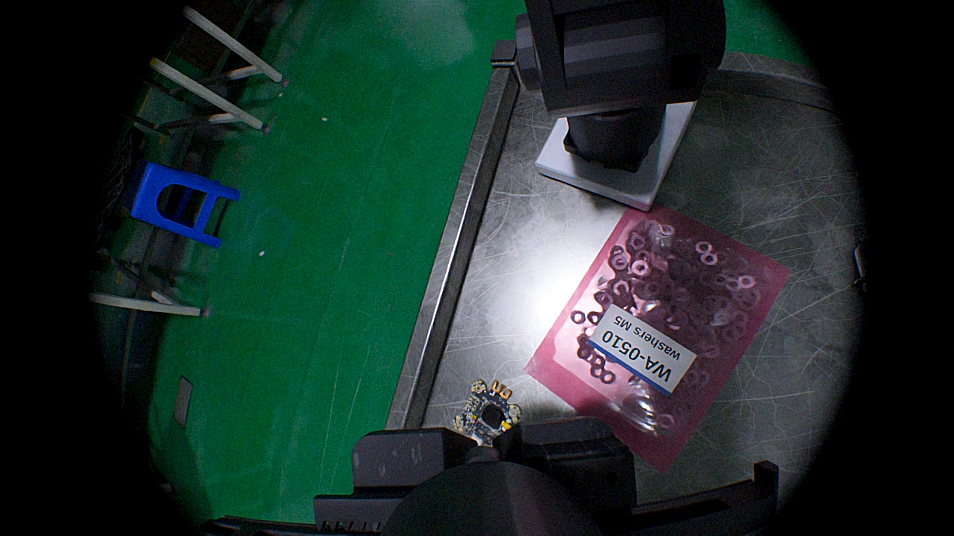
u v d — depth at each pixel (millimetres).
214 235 1787
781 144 207
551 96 135
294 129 1695
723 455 186
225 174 1874
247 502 1330
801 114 204
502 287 261
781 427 177
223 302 1634
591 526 61
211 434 1495
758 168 211
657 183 216
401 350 1194
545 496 64
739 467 181
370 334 1256
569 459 90
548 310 245
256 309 1523
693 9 94
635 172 223
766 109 215
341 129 1552
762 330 193
